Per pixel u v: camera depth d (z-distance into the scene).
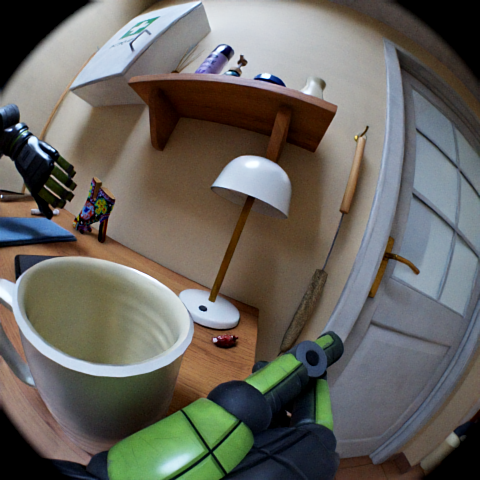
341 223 0.386
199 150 0.412
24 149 0.119
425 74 0.308
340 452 0.486
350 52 0.342
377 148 0.364
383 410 0.463
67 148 0.469
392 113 0.338
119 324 0.099
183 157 0.416
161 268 0.397
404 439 0.362
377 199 0.361
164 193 0.425
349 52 0.343
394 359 0.458
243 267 0.412
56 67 0.286
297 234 0.398
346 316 0.381
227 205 0.410
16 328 0.063
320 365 0.062
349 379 0.478
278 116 0.268
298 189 0.393
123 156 0.435
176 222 0.424
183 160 0.417
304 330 0.404
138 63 0.281
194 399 0.119
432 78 0.294
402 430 0.418
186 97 0.311
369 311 0.463
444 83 0.263
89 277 0.082
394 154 0.348
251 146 0.399
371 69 0.340
